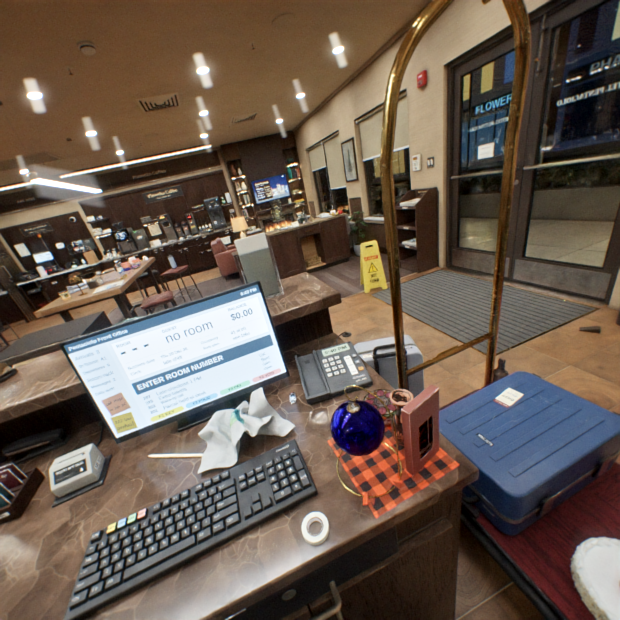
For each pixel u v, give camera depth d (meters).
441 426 1.066
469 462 0.519
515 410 1.056
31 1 1.663
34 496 0.680
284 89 4.156
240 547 0.478
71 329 2.067
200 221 7.496
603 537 0.824
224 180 7.328
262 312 0.757
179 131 4.914
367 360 1.478
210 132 5.477
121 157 5.670
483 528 0.954
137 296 6.532
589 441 0.896
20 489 0.656
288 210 7.853
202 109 4.131
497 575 1.027
